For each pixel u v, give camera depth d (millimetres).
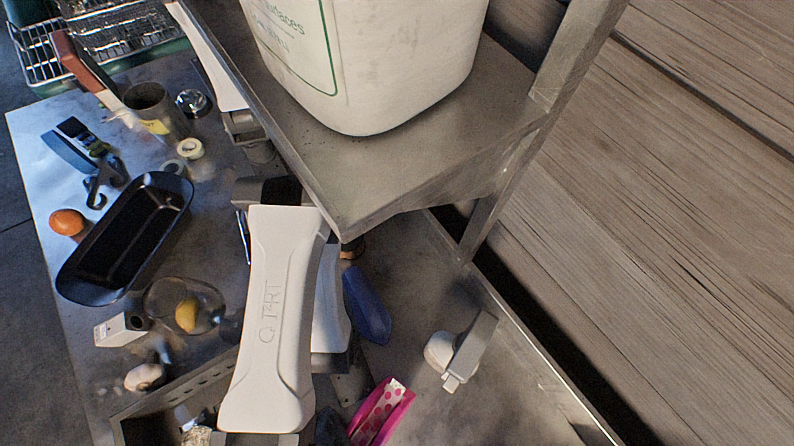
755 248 297
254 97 238
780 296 300
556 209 484
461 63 238
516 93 268
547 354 541
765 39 226
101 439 555
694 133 290
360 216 214
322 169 230
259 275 274
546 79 246
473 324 394
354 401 582
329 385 601
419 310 666
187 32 558
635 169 352
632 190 367
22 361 1379
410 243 730
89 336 625
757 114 249
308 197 285
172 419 567
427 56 205
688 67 269
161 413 571
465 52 232
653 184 344
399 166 233
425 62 208
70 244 704
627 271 433
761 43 229
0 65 2123
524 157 311
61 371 1367
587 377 660
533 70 393
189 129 835
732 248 312
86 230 719
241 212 679
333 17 159
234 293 669
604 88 334
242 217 672
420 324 654
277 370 257
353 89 198
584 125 375
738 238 304
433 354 527
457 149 241
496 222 641
